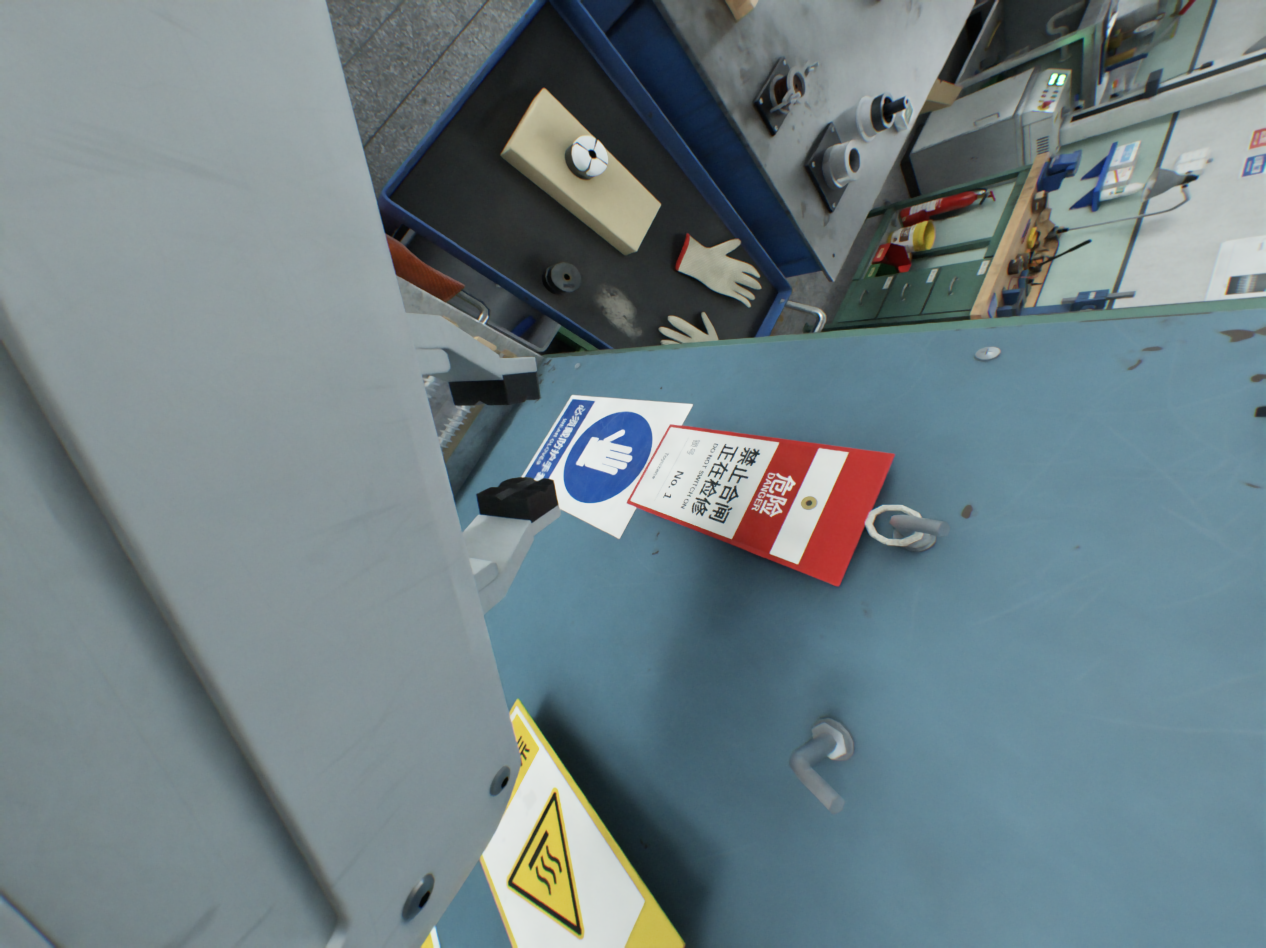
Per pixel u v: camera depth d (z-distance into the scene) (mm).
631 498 248
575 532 306
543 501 117
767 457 200
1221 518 118
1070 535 136
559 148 534
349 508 56
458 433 468
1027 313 1943
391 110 1032
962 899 114
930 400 187
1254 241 1764
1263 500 115
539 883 168
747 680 178
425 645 69
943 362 192
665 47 610
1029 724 122
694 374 309
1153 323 150
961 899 114
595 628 248
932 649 144
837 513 165
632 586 245
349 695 57
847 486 168
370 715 60
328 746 55
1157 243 1991
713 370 297
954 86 1815
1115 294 1696
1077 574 131
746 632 189
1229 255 1794
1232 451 123
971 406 175
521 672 269
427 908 72
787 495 183
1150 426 137
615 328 684
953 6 1048
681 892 156
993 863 114
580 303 633
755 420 248
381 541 61
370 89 998
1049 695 122
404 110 1048
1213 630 110
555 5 525
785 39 688
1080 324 164
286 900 53
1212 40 2301
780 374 254
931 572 155
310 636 52
